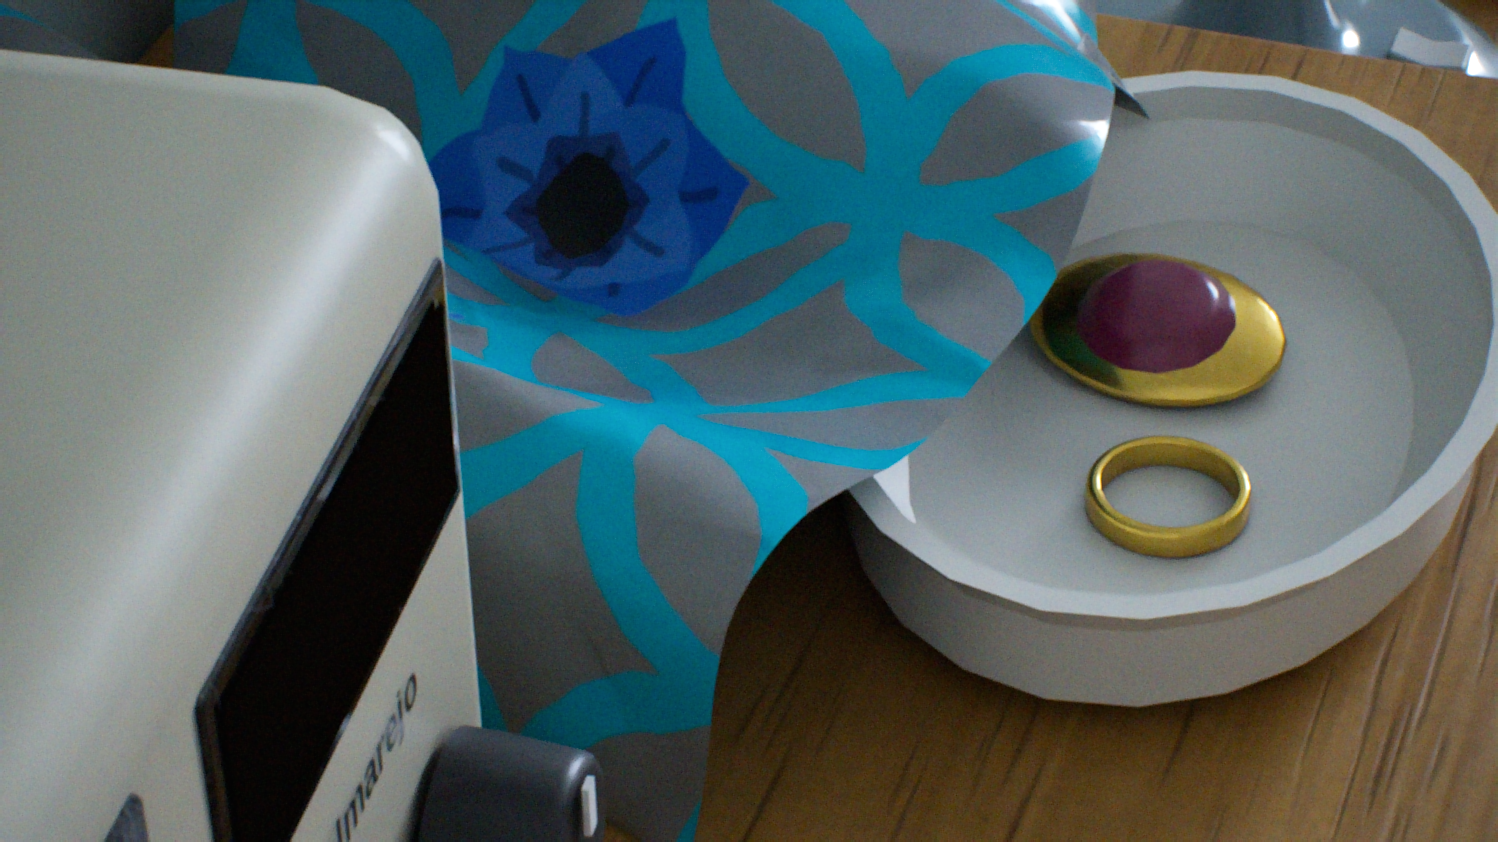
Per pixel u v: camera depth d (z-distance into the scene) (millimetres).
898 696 438
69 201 309
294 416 297
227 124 319
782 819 420
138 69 330
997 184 475
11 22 476
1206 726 432
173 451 283
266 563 291
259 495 290
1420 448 464
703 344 465
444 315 330
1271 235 508
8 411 285
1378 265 497
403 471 322
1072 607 416
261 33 534
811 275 470
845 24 491
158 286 299
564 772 344
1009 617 425
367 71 527
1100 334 478
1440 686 438
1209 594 418
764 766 428
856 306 462
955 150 479
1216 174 511
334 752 316
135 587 273
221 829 287
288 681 297
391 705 331
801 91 485
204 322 296
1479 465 473
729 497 406
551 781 343
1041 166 474
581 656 409
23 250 303
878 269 468
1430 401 471
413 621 335
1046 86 483
